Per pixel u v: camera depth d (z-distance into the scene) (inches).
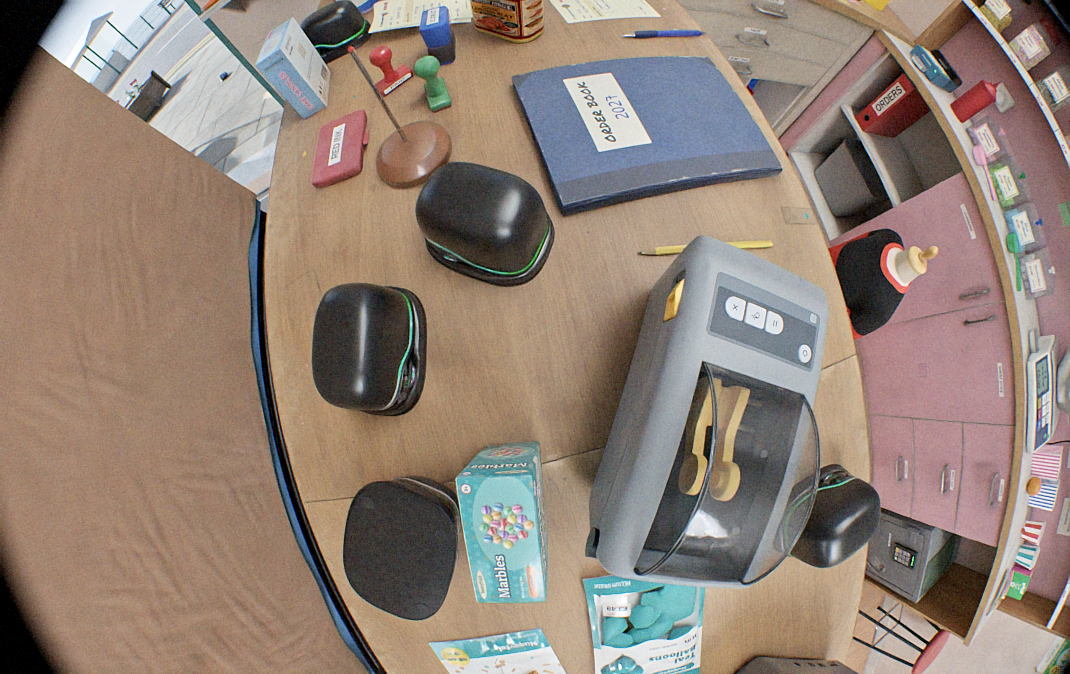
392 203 11.71
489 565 6.91
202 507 9.75
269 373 19.15
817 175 45.23
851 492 8.80
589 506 9.88
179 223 10.82
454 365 11.22
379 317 8.72
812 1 16.22
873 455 41.61
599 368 11.28
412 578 7.64
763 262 7.29
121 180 5.72
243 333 16.44
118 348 6.58
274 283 11.39
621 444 8.56
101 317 5.56
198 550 8.34
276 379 11.05
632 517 6.52
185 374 10.94
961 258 20.50
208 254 13.50
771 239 11.80
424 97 12.20
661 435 6.72
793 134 43.16
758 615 10.42
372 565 7.62
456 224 8.63
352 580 7.53
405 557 7.69
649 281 11.55
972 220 17.25
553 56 12.48
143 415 7.56
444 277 11.47
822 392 11.30
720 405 8.39
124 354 6.94
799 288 7.11
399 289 10.81
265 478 15.38
